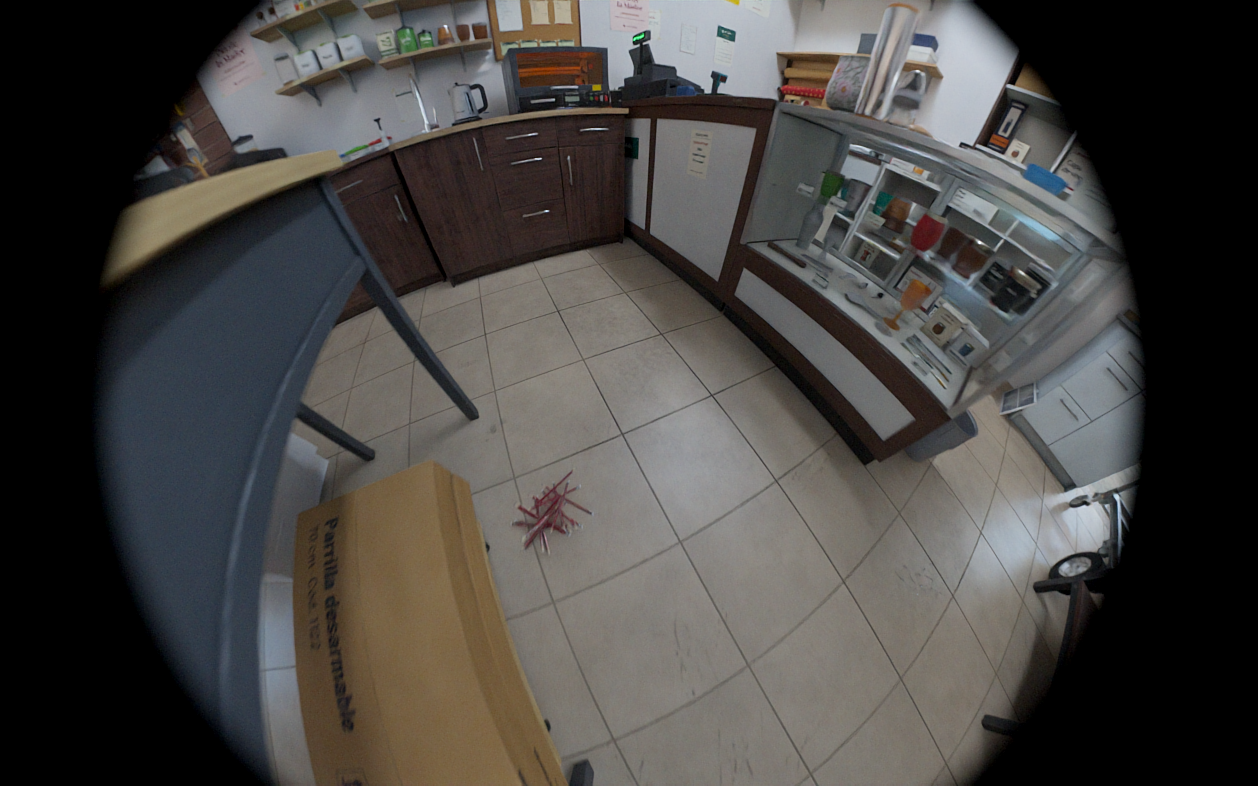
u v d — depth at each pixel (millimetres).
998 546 506
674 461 842
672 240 1405
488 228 1345
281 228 195
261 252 166
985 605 404
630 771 336
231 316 130
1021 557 445
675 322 1262
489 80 1016
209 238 99
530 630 550
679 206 1222
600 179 1390
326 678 234
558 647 528
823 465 810
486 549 634
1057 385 561
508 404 978
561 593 612
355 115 807
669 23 998
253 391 149
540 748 289
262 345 167
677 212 1258
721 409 960
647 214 1502
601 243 1803
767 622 545
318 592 328
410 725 224
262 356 166
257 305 162
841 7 714
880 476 765
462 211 1203
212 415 103
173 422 69
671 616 576
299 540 382
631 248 1779
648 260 1662
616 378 1051
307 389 1038
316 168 221
